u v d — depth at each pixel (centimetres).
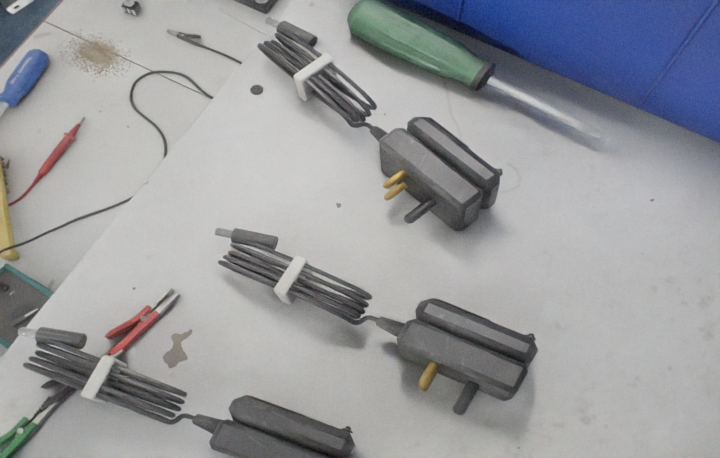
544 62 54.1
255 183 52.6
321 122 53.9
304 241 51.4
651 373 48.7
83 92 119.4
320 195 52.3
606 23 47.5
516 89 52.7
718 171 52.7
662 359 48.9
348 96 53.1
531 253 51.0
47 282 110.5
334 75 51.9
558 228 51.5
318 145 53.4
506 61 55.2
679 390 48.4
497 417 47.9
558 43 51.5
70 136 115.5
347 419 48.0
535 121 53.8
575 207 52.0
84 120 118.0
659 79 49.7
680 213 51.8
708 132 52.5
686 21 44.1
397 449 47.4
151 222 51.9
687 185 52.4
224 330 49.7
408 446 47.5
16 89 116.7
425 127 48.9
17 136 117.3
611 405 48.1
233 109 54.3
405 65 55.2
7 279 107.1
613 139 53.4
